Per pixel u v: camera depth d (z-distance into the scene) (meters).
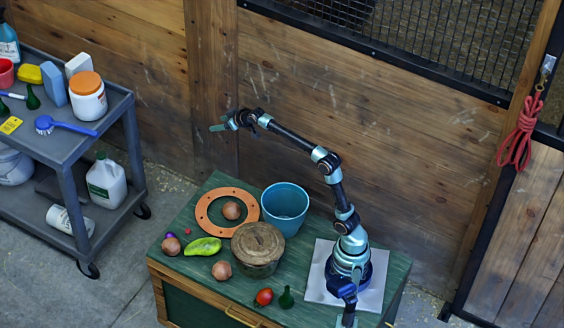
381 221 3.454
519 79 2.555
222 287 2.944
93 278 3.557
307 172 3.485
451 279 3.448
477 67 4.629
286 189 3.090
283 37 2.999
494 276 3.186
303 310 2.893
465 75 2.729
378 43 2.807
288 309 2.894
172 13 3.220
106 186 3.485
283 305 2.904
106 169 3.474
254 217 3.139
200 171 3.867
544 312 3.178
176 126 3.751
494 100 2.684
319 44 2.930
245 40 3.114
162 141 3.897
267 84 3.226
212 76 3.333
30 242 3.701
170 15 3.235
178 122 3.720
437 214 3.239
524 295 3.171
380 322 2.911
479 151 2.887
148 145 3.986
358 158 3.251
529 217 2.862
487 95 2.685
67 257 3.655
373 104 3.000
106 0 3.376
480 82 2.692
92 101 3.047
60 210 3.475
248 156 3.622
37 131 3.084
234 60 3.197
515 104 2.631
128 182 3.695
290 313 2.883
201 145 3.714
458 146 2.924
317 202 3.596
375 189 3.331
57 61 3.311
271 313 2.880
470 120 2.809
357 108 3.059
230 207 3.097
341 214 2.720
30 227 3.495
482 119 2.777
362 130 3.128
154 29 3.347
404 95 2.889
